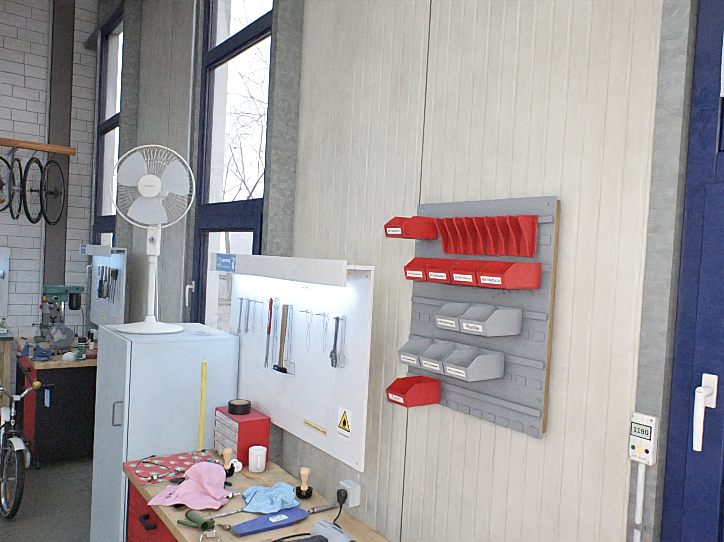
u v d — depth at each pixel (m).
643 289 1.494
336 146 2.666
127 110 5.311
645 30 1.507
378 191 2.402
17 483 3.730
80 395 4.885
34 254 6.548
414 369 2.146
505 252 1.780
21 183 6.324
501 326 1.693
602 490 1.572
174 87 4.528
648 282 1.342
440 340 2.017
